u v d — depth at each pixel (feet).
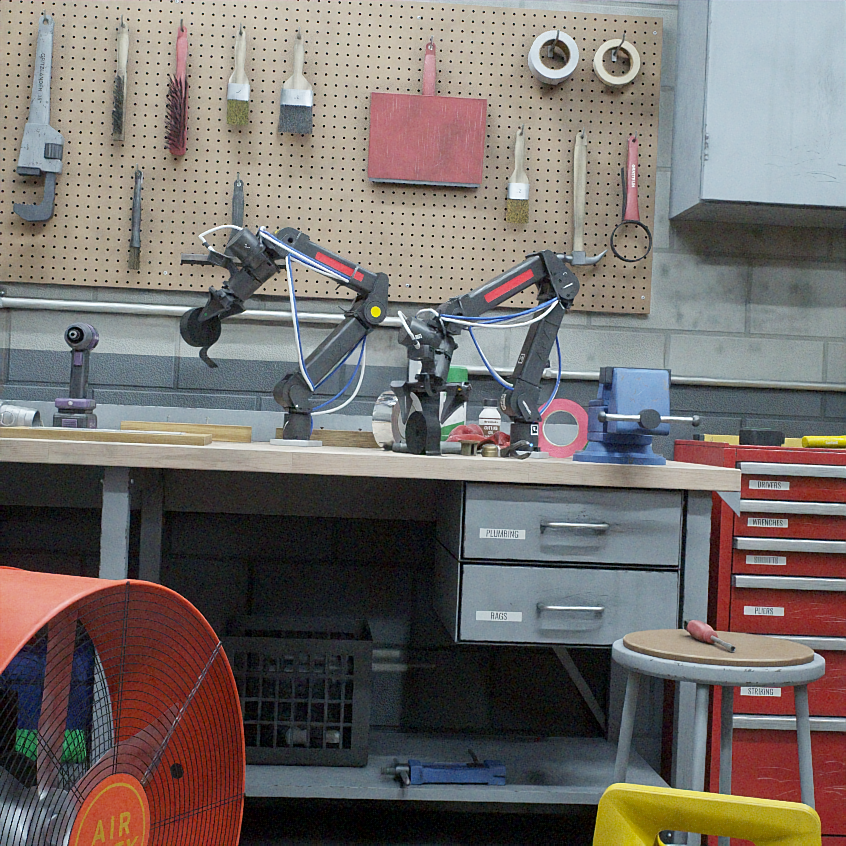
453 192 11.411
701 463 10.775
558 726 11.553
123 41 11.072
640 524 9.160
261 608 11.365
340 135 11.341
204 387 11.329
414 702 11.461
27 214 10.954
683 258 11.631
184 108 11.042
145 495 11.021
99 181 11.193
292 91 11.140
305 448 9.631
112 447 8.801
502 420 11.516
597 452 9.266
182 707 6.211
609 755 10.829
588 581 9.134
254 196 11.288
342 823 11.044
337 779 9.752
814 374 11.717
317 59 11.326
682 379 11.546
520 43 11.453
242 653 11.070
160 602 6.302
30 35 11.152
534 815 11.510
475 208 11.425
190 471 11.097
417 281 11.389
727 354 11.660
